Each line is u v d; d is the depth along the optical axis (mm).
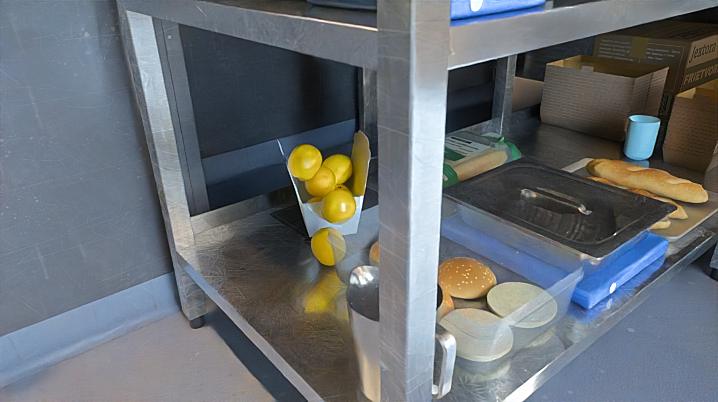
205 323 1143
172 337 1105
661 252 958
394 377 528
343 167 1068
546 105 1644
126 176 1033
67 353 1065
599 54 1759
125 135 1006
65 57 903
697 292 1202
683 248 995
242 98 1797
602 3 517
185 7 658
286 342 785
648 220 895
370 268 709
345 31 429
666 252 983
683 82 1602
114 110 979
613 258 880
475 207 955
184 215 1016
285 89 1891
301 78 1919
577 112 1571
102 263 1060
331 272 949
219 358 1045
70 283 1033
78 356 1063
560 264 820
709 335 1075
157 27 979
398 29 381
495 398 682
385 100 415
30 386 996
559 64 1649
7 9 835
